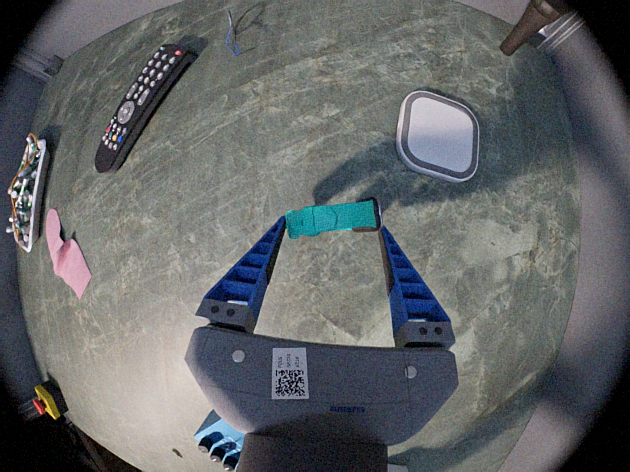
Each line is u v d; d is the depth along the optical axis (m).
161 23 0.241
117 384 0.246
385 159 0.218
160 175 0.236
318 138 0.223
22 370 0.227
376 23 0.218
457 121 0.199
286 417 0.067
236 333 0.096
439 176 0.205
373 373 0.082
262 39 0.228
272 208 0.226
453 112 0.200
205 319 0.108
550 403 0.172
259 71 0.228
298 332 0.224
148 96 0.215
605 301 0.135
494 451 0.201
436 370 0.082
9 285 0.248
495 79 0.206
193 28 0.236
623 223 0.117
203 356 0.085
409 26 0.214
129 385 0.243
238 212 0.229
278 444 0.053
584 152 0.178
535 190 0.204
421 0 0.212
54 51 0.223
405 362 0.085
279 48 0.226
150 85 0.213
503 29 0.202
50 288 0.259
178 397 0.236
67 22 0.172
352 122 0.221
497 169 0.208
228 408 0.068
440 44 0.212
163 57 0.211
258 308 0.130
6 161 0.224
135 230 0.239
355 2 0.219
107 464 0.517
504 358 0.206
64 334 0.257
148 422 0.242
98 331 0.247
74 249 0.247
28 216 0.222
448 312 0.213
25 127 0.258
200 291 0.232
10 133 0.217
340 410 0.070
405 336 0.105
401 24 0.215
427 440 0.212
